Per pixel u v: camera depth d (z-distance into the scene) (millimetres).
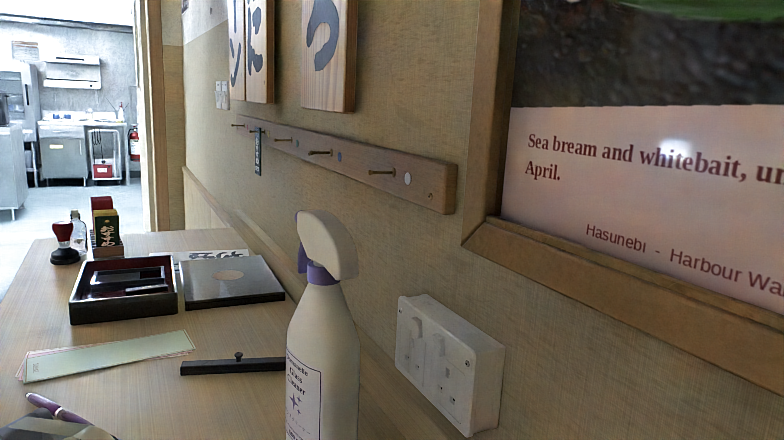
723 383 305
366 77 716
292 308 959
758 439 289
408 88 614
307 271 526
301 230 538
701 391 317
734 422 300
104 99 7142
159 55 2579
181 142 2725
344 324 519
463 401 481
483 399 480
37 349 765
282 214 1132
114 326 851
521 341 460
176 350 776
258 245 1235
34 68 6491
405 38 614
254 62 1131
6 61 6581
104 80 7096
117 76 7154
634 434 361
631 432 363
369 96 710
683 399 327
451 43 531
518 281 460
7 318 860
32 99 6218
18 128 5078
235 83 1325
